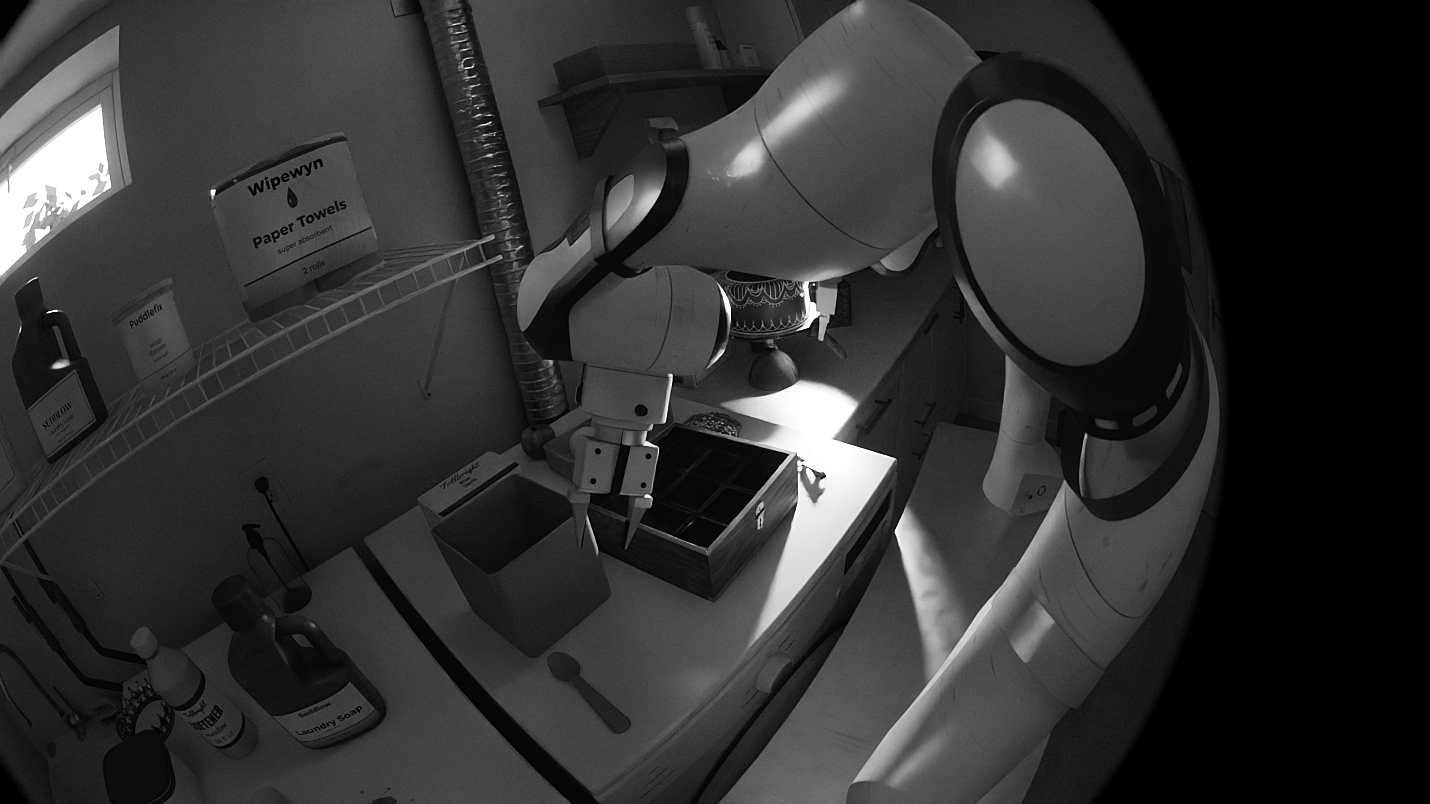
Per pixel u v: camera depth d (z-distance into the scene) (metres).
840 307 1.477
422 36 0.937
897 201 0.184
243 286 0.655
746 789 0.509
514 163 1.152
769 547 0.713
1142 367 0.059
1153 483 0.070
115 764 0.372
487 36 1.024
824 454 0.850
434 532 0.691
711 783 0.638
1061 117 0.056
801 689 0.669
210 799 0.448
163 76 0.625
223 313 0.854
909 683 0.544
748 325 1.109
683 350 0.444
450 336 1.157
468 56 0.907
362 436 1.081
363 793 0.487
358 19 0.841
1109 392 0.074
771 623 0.597
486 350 1.217
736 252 0.271
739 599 0.649
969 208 0.098
